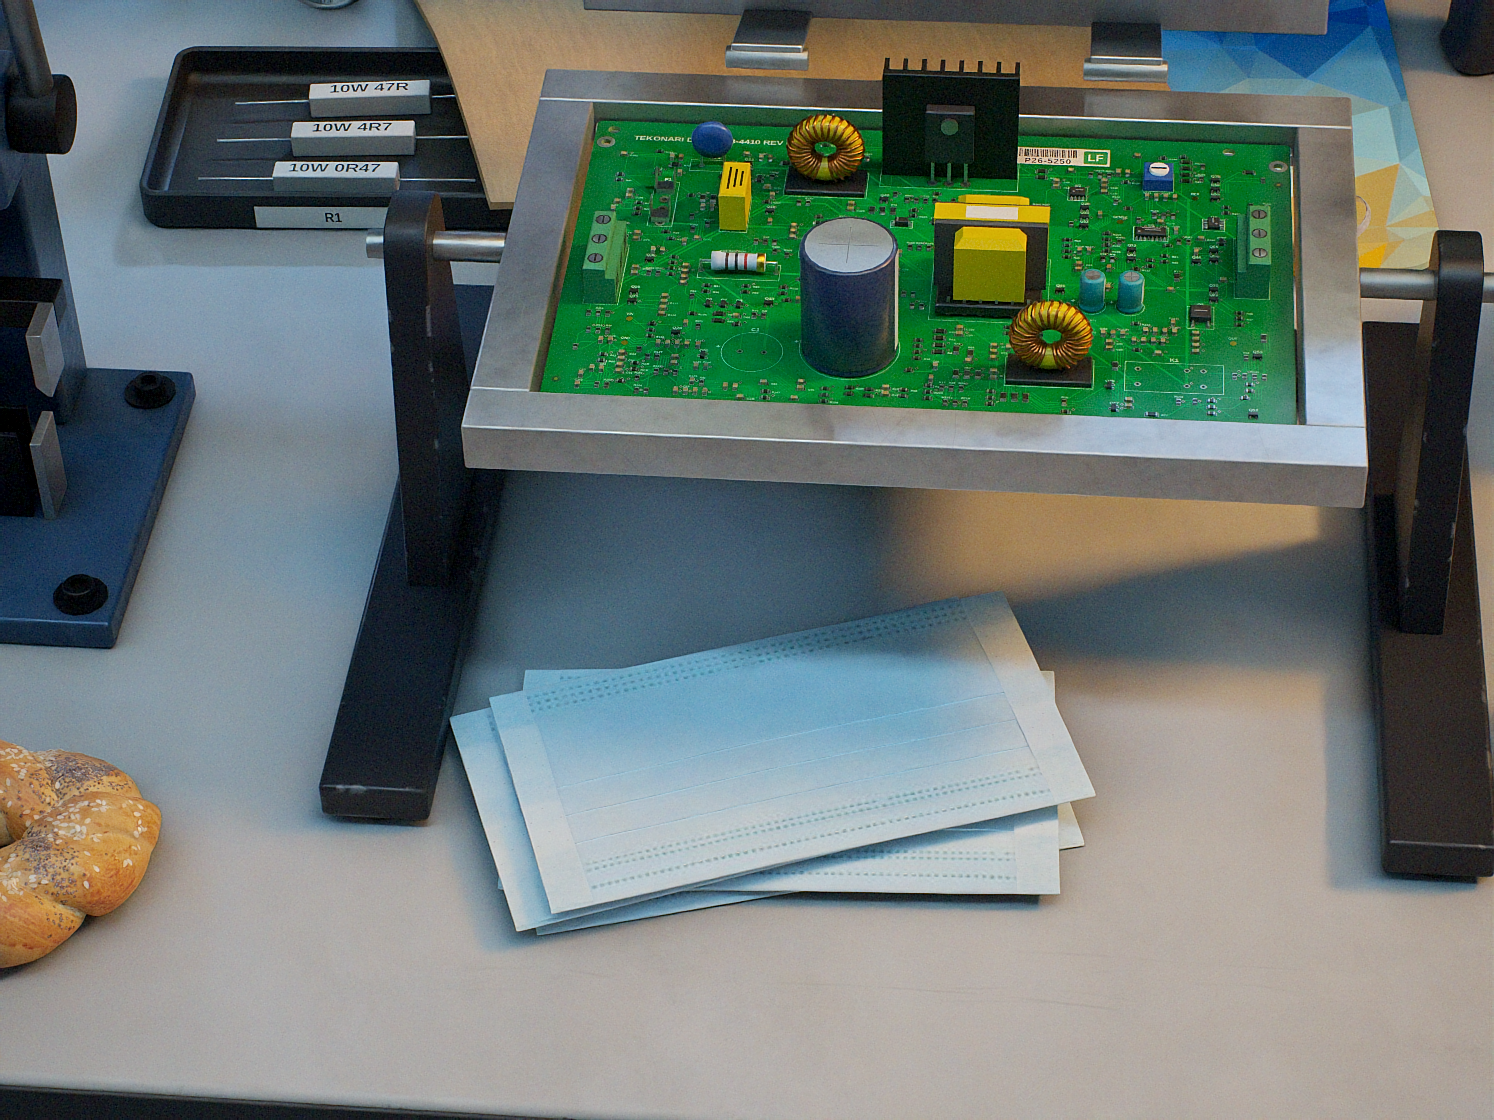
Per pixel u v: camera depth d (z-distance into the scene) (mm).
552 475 1280
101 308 1357
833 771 1143
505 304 1127
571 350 1121
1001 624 1192
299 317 1350
